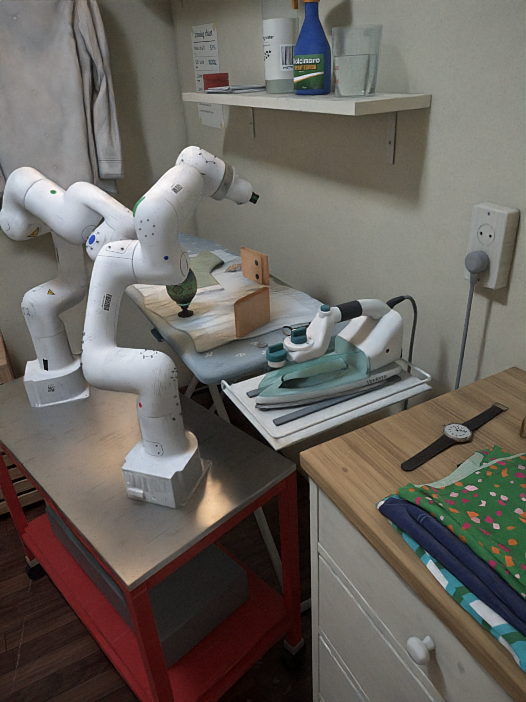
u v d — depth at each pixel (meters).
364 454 0.748
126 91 1.878
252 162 1.614
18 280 1.964
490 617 0.508
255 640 1.224
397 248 1.132
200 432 1.178
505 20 0.783
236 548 1.732
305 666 1.383
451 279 1.018
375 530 0.628
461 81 0.878
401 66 0.985
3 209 1.106
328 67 1.064
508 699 0.509
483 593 0.522
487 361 0.994
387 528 0.629
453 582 0.547
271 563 1.673
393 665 0.709
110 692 1.352
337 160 1.235
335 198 1.283
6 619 1.550
